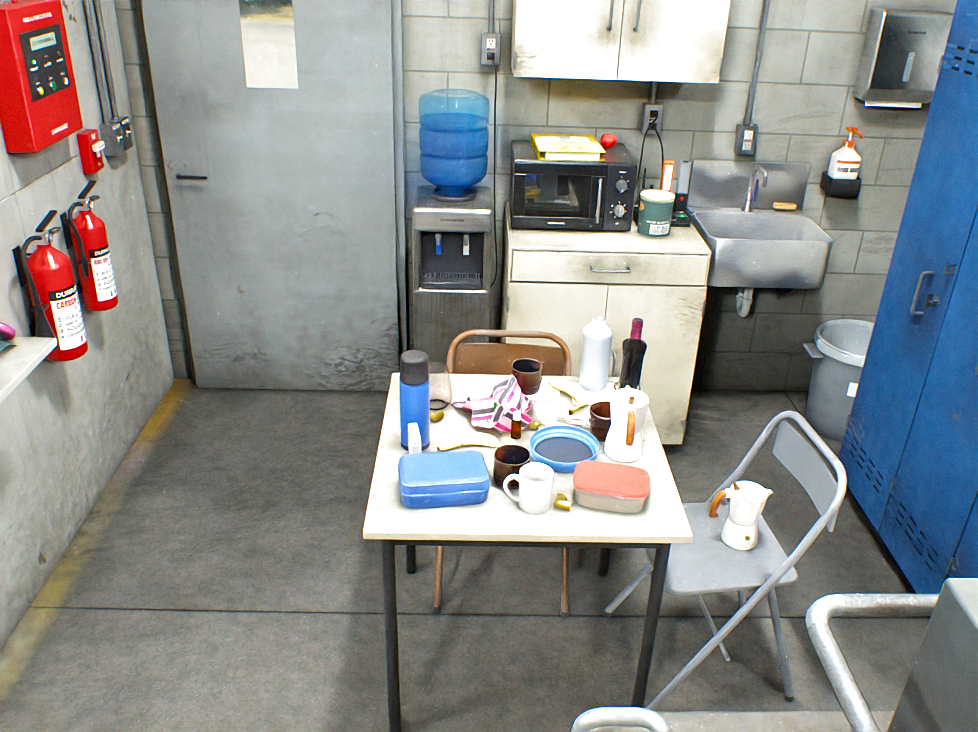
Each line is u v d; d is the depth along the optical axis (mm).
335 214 3517
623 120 3452
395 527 1915
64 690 2375
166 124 3331
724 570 2243
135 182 3441
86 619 2617
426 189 3438
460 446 2216
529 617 2692
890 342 2932
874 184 3593
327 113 3323
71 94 2677
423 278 3390
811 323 3898
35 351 2162
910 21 3164
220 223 3526
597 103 3418
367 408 3796
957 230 2531
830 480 2141
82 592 2720
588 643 2602
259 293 3677
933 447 2642
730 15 3268
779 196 3600
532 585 2822
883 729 798
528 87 3384
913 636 2663
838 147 3516
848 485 3235
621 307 3204
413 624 2649
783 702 2422
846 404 3578
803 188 3585
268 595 2740
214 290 3667
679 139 3492
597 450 2180
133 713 2316
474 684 2449
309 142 3375
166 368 3846
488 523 1939
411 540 1968
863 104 3435
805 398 4001
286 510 3133
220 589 2756
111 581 2770
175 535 2986
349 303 3707
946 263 2589
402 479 1958
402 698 2396
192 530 3013
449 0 3227
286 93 3285
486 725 2324
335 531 3036
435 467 1999
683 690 2451
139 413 3537
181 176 3382
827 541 3069
